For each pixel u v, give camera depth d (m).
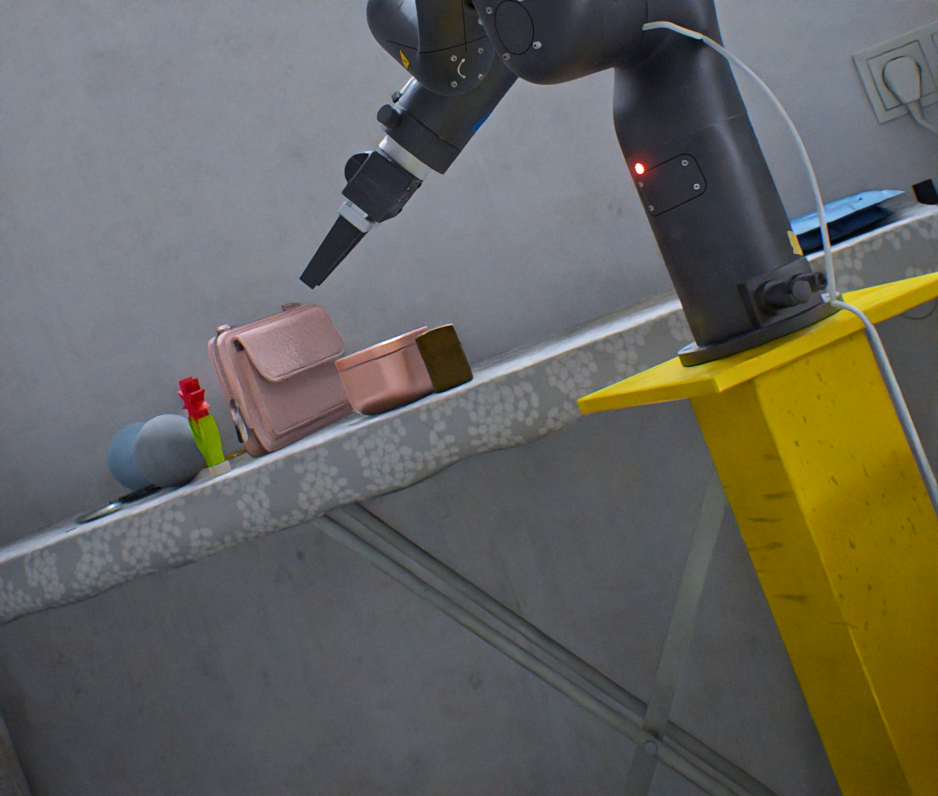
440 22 1.635
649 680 2.098
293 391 1.931
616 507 2.099
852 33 2.045
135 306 2.180
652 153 1.374
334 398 1.993
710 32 1.382
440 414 1.734
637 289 2.089
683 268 1.381
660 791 2.099
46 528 2.062
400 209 1.831
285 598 2.161
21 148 2.197
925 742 1.339
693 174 1.363
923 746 1.338
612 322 1.851
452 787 2.136
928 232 1.663
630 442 2.094
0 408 2.209
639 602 2.097
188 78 2.163
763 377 1.343
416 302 2.128
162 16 2.166
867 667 1.333
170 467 1.864
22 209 2.198
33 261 2.198
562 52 1.326
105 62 2.178
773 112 2.061
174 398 2.175
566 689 1.849
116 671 2.195
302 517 1.766
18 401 2.205
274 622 2.164
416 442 1.735
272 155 2.150
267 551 2.163
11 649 2.214
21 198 2.198
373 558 1.871
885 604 1.346
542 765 2.119
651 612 2.096
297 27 2.142
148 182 2.174
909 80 2.009
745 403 1.358
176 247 2.170
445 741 2.136
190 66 2.162
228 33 2.154
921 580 1.359
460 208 2.118
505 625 2.122
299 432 1.931
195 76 2.162
